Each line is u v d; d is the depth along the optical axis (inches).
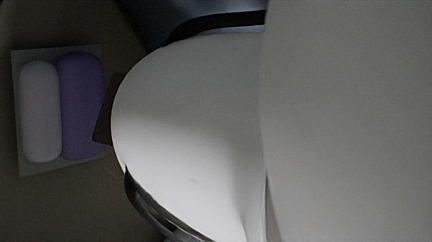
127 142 5.09
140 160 5.00
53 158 8.91
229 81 4.29
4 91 8.63
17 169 8.98
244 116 4.00
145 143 4.88
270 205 3.72
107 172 10.27
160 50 5.33
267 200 3.73
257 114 3.89
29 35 8.78
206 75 4.52
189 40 5.29
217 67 4.50
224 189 4.21
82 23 9.42
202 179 4.41
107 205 10.38
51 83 8.59
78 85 8.83
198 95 4.45
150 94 4.88
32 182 9.21
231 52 4.60
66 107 8.85
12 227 9.08
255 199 3.81
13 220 9.07
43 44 8.97
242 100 4.08
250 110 3.96
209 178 4.33
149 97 4.88
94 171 10.06
